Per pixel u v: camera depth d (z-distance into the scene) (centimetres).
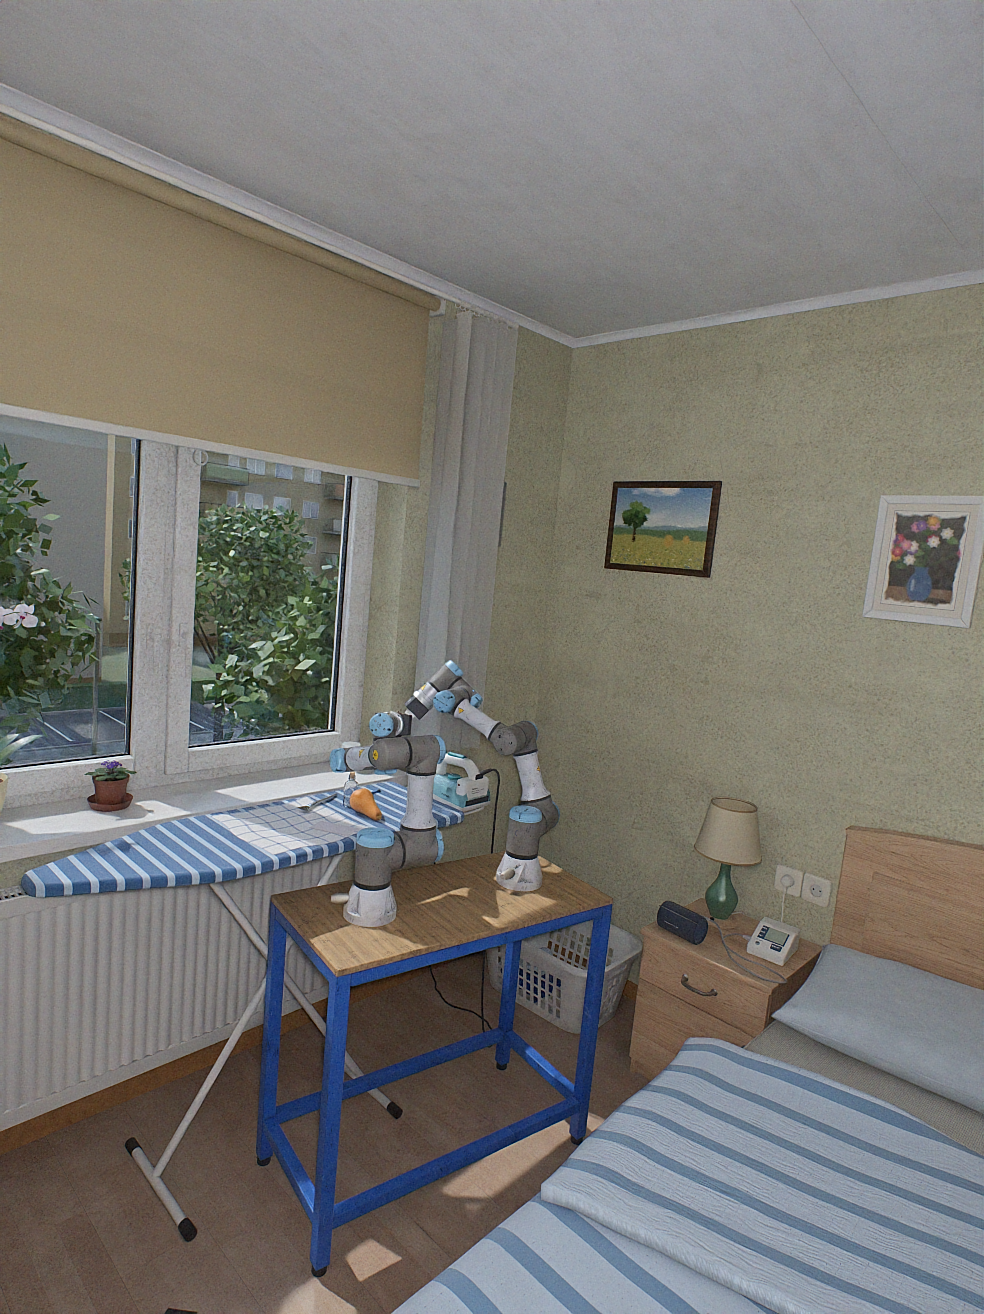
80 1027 194.5
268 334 211.2
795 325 242.3
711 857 240.5
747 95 141.3
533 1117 204.6
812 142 154.2
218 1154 199.7
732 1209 127.1
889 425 224.0
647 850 285.5
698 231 198.3
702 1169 135.1
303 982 243.1
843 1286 114.2
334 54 140.4
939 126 145.2
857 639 231.7
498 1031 240.7
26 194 167.0
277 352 213.7
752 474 253.4
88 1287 161.8
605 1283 115.3
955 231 185.6
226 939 220.7
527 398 289.7
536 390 292.6
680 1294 114.6
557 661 313.4
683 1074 160.2
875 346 226.1
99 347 181.4
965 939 208.5
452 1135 213.7
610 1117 147.2
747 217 188.3
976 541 207.7
